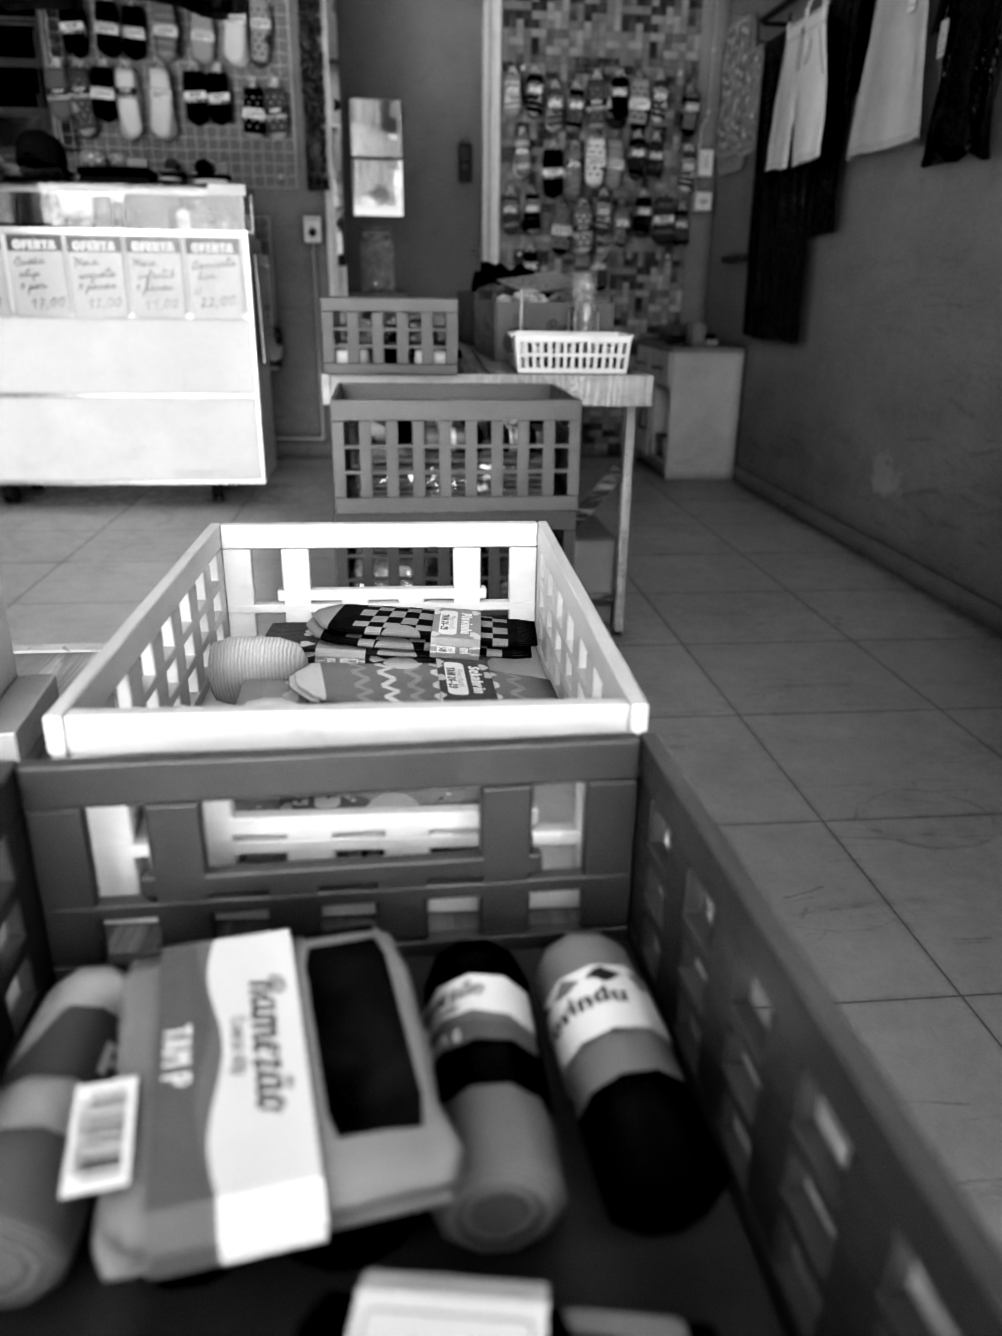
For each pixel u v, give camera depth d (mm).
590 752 417
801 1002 268
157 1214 254
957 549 2831
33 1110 308
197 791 399
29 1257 278
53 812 396
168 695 617
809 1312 283
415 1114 286
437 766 410
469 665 673
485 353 2839
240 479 4012
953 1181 212
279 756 400
